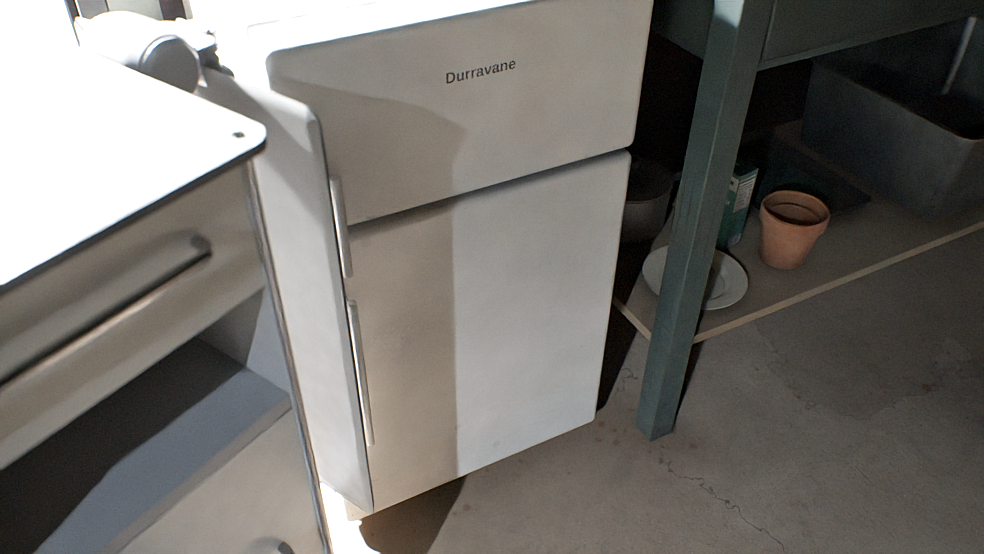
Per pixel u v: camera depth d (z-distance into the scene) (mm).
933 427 1512
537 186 1061
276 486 800
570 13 926
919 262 1892
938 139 1544
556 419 1403
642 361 1643
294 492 831
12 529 647
